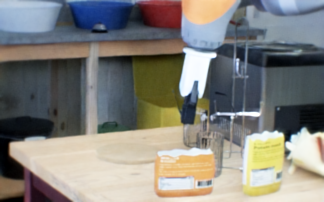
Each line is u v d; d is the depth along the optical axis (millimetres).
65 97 4394
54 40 3647
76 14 3936
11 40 3544
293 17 4912
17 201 3966
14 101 4241
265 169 1733
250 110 2087
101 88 4487
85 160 1989
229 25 4377
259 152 1716
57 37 3651
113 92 4531
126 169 1920
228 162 2011
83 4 4149
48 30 3795
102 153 2015
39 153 2042
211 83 2292
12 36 3550
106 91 4515
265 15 4811
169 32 3947
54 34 3680
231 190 1778
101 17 3890
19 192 3729
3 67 4175
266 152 1726
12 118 4063
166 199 1700
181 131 2336
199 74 1783
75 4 3901
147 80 4482
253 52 2085
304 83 2073
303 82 2071
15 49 3597
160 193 1706
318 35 5038
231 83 2178
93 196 1705
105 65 4473
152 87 4495
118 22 3941
